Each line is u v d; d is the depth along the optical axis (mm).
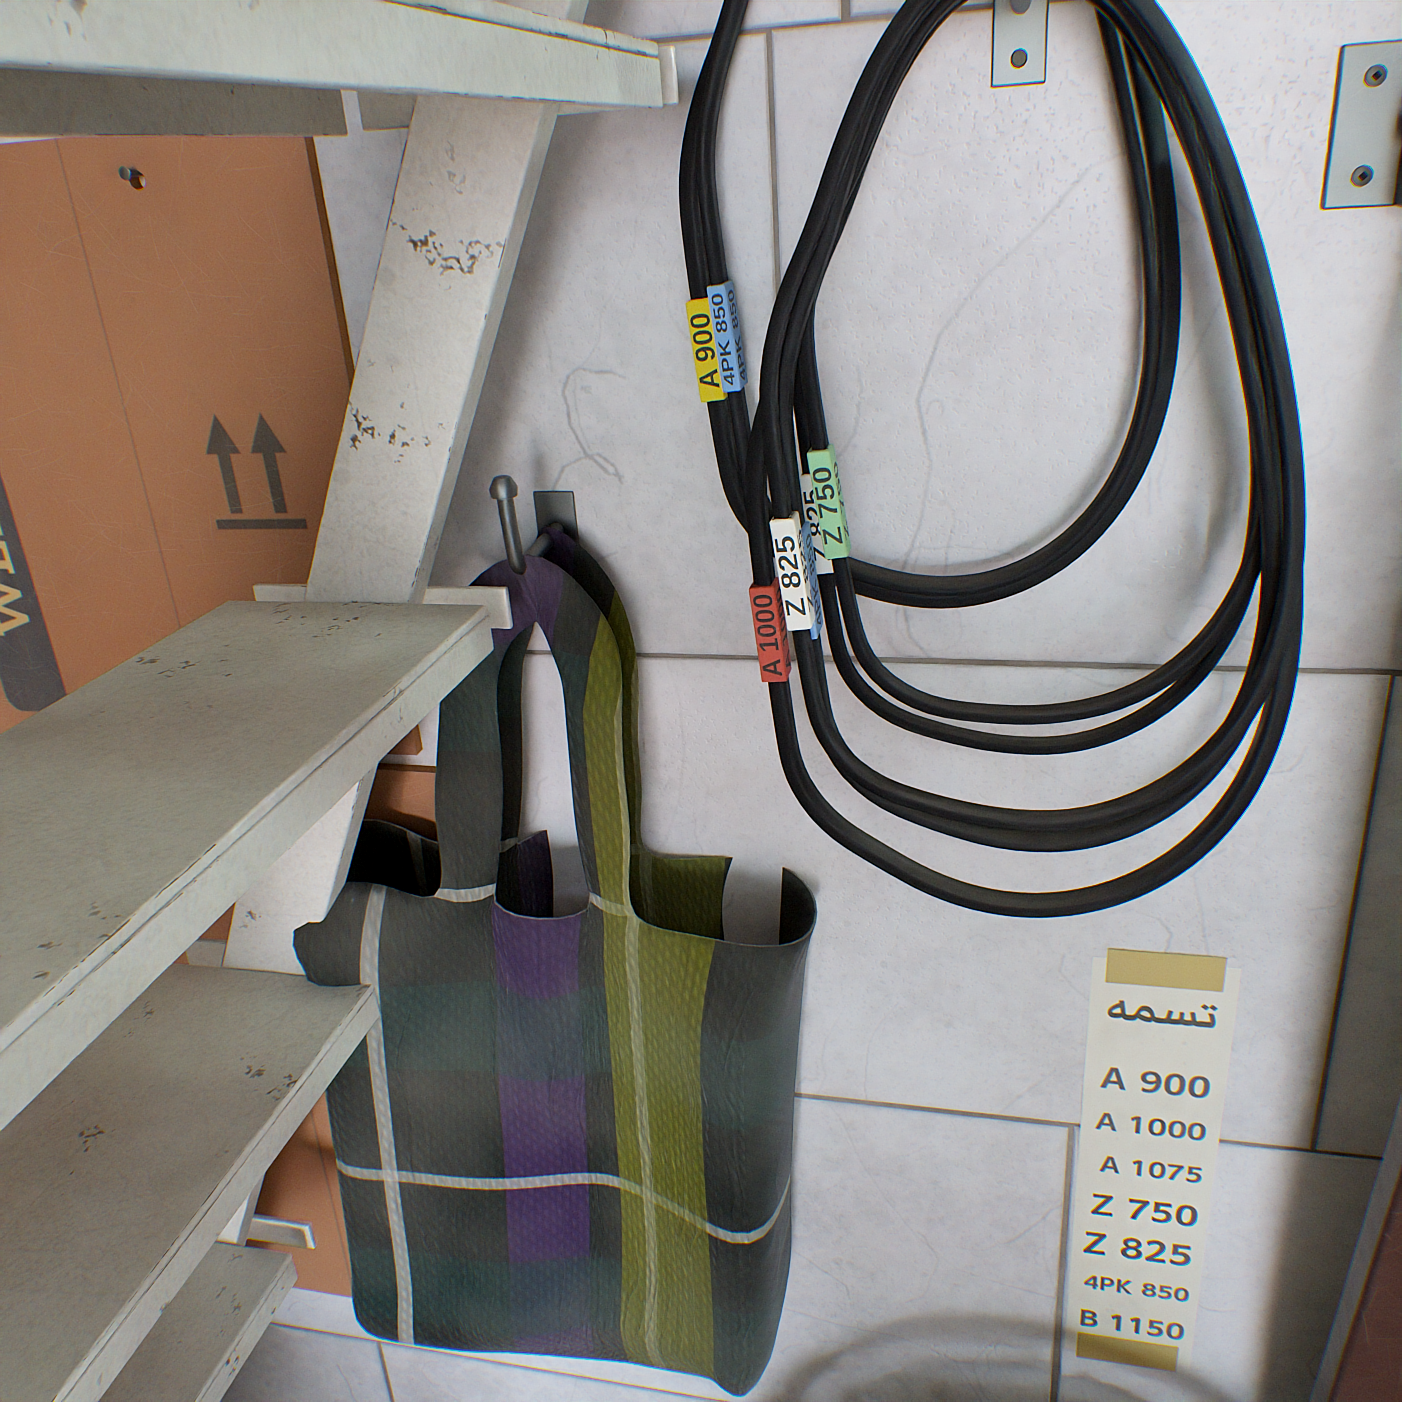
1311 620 575
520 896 723
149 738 440
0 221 639
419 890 735
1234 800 541
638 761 676
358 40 244
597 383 609
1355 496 549
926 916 688
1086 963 677
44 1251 505
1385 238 507
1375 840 612
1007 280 547
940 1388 835
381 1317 757
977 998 702
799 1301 833
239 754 422
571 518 638
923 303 559
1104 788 633
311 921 655
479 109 468
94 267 637
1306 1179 700
